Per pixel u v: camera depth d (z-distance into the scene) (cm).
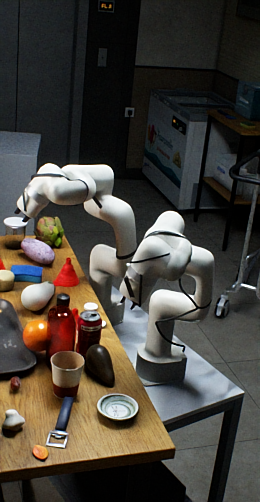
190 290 432.3
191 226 534.8
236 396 203.3
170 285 435.9
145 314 242.3
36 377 167.8
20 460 140.6
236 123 476.7
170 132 553.1
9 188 377.8
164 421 188.2
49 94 587.4
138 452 146.7
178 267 157.6
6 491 260.0
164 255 157.1
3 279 204.1
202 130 521.0
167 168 562.6
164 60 592.9
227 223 486.5
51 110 593.9
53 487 264.4
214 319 400.8
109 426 153.5
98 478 226.5
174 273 157.7
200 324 393.6
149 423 156.0
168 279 159.3
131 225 208.2
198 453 291.2
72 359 163.6
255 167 376.2
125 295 163.0
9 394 160.5
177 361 202.7
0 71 566.8
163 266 157.5
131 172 628.0
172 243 166.0
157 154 584.1
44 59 573.6
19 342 180.7
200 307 190.2
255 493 272.7
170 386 203.5
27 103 584.9
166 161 564.2
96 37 566.6
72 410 157.4
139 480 156.9
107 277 224.6
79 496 231.9
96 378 170.0
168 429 191.0
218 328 391.5
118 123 604.4
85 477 234.3
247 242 374.5
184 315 194.9
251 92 485.1
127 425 154.5
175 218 177.0
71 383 158.6
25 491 261.0
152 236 160.7
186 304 194.6
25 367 170.6
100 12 559.0
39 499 258.0
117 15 564.3
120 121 604.2
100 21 562.1
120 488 223.3
